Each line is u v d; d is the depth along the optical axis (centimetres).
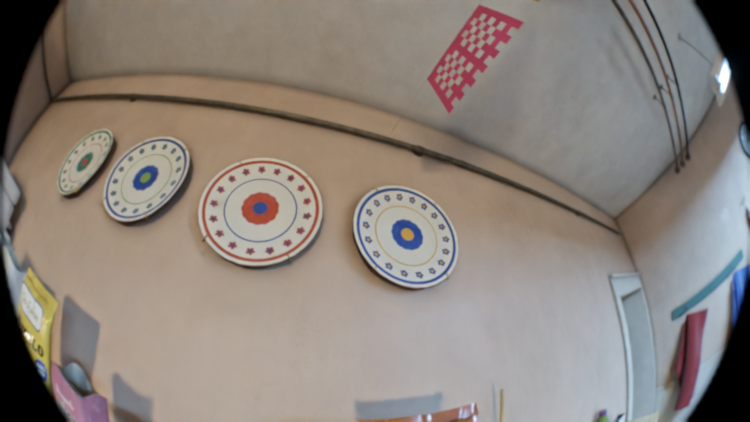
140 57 45.2
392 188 52.7
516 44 54.6
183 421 14.4
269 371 25.9
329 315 34.5
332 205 47.7
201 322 25.8
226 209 37.1
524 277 54.1
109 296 18.7
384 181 57.2
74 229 18.3
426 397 30.0
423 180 62.6
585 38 44.4
